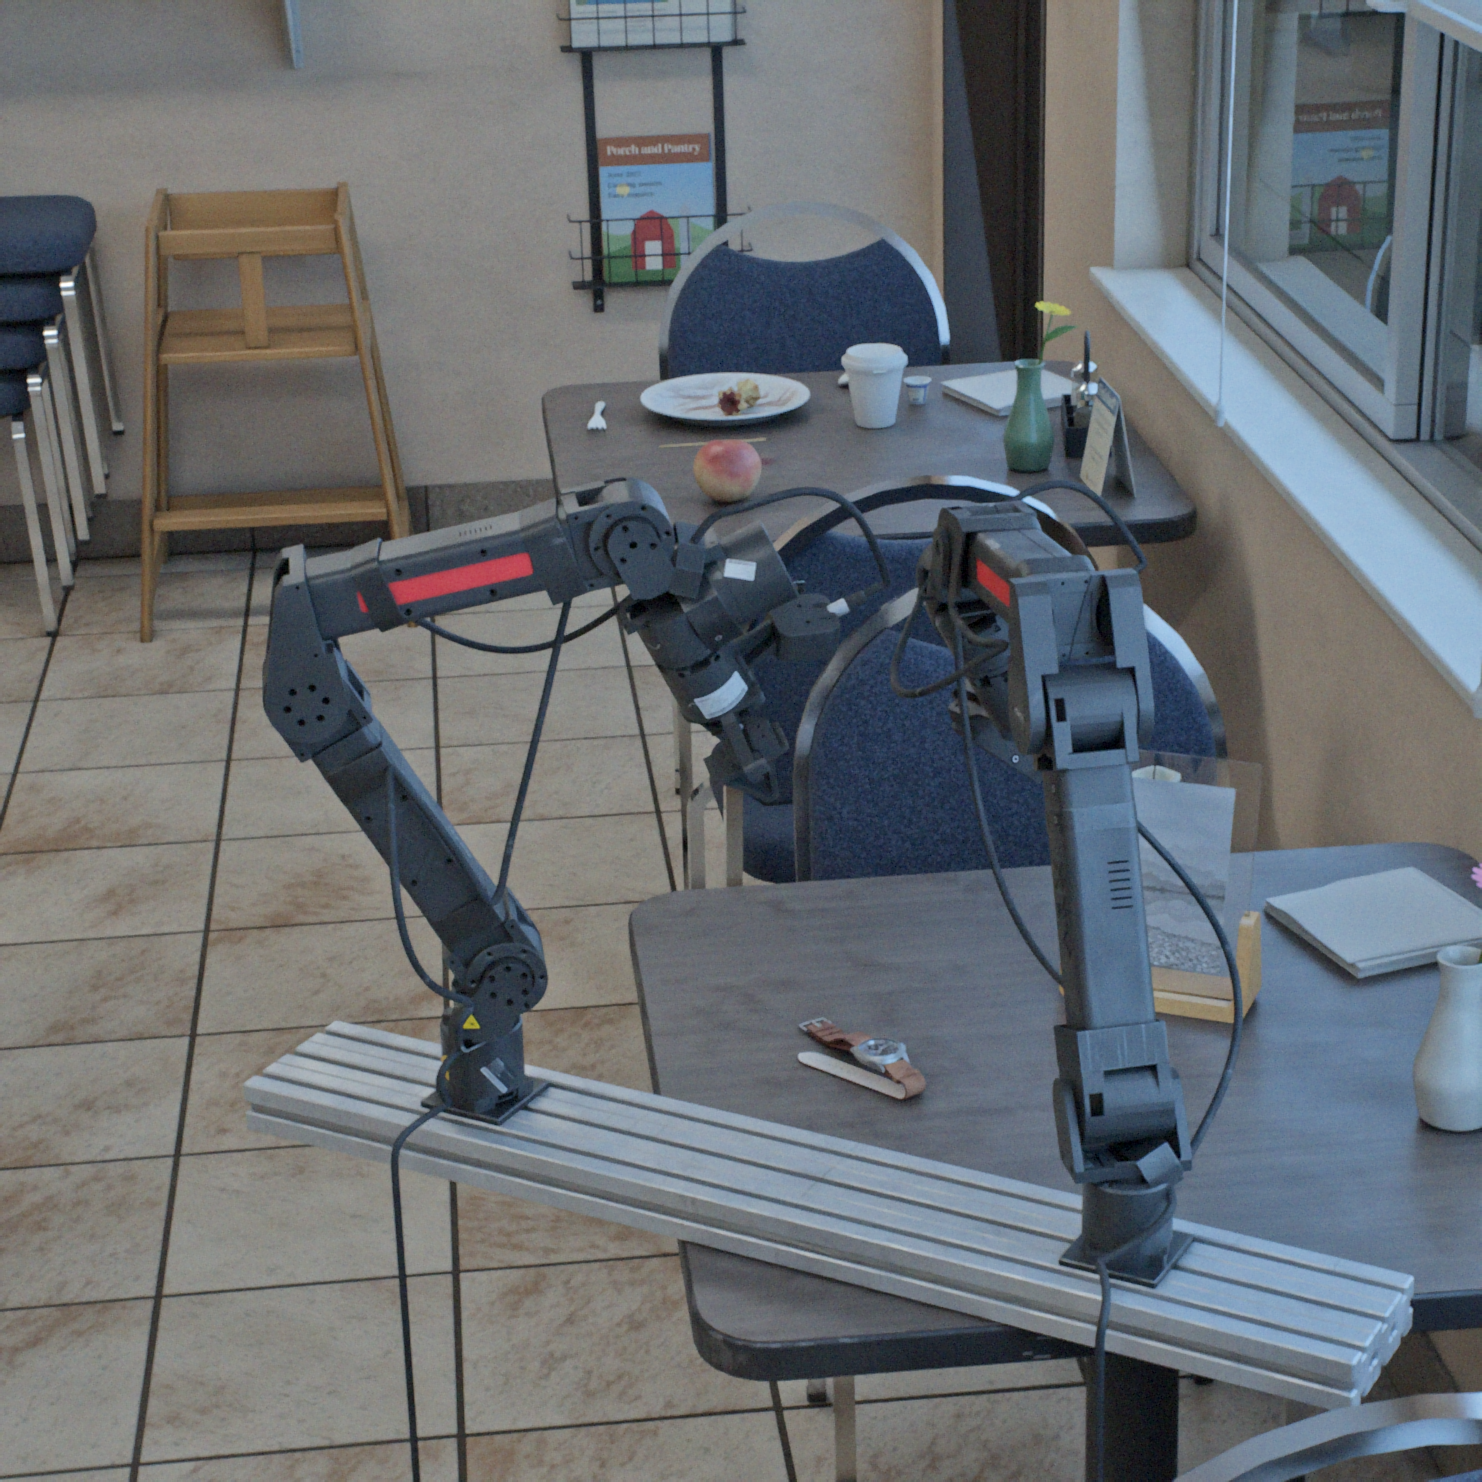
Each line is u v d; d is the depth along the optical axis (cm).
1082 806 214.0
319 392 616.1
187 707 546.2
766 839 371.1
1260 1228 229.5
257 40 591.2
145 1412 347.0
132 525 621.0
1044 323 508.3
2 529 618.6
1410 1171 236.7
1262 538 379.6
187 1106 411.7
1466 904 276.8
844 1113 247.0
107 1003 440.0
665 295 616.4
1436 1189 234.2
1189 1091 249.0
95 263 599.0
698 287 474.1
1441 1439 177.9
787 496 226.0
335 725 225.4
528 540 224.1
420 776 514.4
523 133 602.3
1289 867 288.2
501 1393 347.9
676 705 496.9
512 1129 237.4
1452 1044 239.4
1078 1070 213.8
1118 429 393.3
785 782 362.1
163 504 613.2
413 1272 371.8
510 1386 349.1
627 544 224.1
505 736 530.1
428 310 612.6
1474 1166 237.2
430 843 231.4
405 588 224.3
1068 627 216.1
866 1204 225.8
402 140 600.5
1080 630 216.4
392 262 608.5
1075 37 471.0
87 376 565.4
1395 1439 177.4
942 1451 335.7
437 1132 237.5
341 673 225.9
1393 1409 177.8
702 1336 220.1
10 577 613.7
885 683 313.8
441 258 609.2
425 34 593.9
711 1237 228.2
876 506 343.2
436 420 620.5
